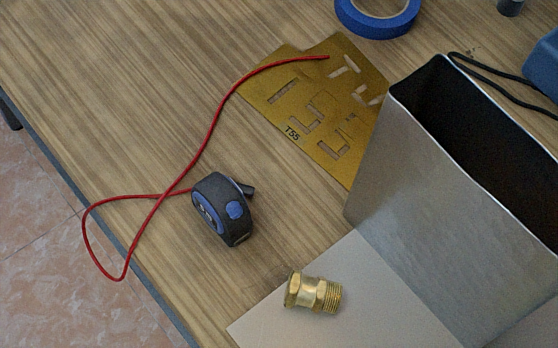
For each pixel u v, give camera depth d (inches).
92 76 32.69
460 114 23.62
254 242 29.44
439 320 28.37
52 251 61.16
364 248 29.63
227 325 27.70
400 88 22.46
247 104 32.66
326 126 32.35
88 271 60.57
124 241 29.10
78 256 61.14
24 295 59.14
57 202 63.36
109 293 59.81
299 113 32.58
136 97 32.35
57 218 62.64
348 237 29.80
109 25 34.16
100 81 32.60
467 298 25.21
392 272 29.22
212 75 33.27
